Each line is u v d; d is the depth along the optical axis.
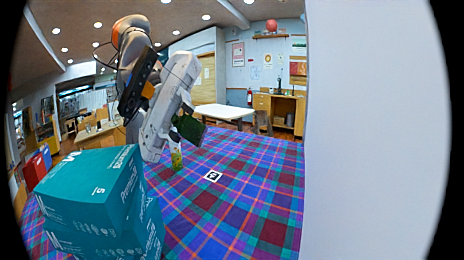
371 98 0.070
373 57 0.059
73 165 0.153
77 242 0.081
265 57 3.811
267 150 0.853
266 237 0.330
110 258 0.122
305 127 0.870
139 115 0.812
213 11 3.119
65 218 0.073
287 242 0.301
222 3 2.458
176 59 0.250
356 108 0.105
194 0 2.487
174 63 0.253
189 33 4.569
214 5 2.486
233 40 4.257
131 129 0.764
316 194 0.263
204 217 0.408
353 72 0.110
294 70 3.337
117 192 0.155
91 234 0.104
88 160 0.189
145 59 0.201
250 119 4.516
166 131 0.229
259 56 3.914
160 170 0.646
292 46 3.284
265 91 4.021
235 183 0.575
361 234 0.052
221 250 0.303
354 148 0.104
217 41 4.070
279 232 0.338
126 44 0.332
